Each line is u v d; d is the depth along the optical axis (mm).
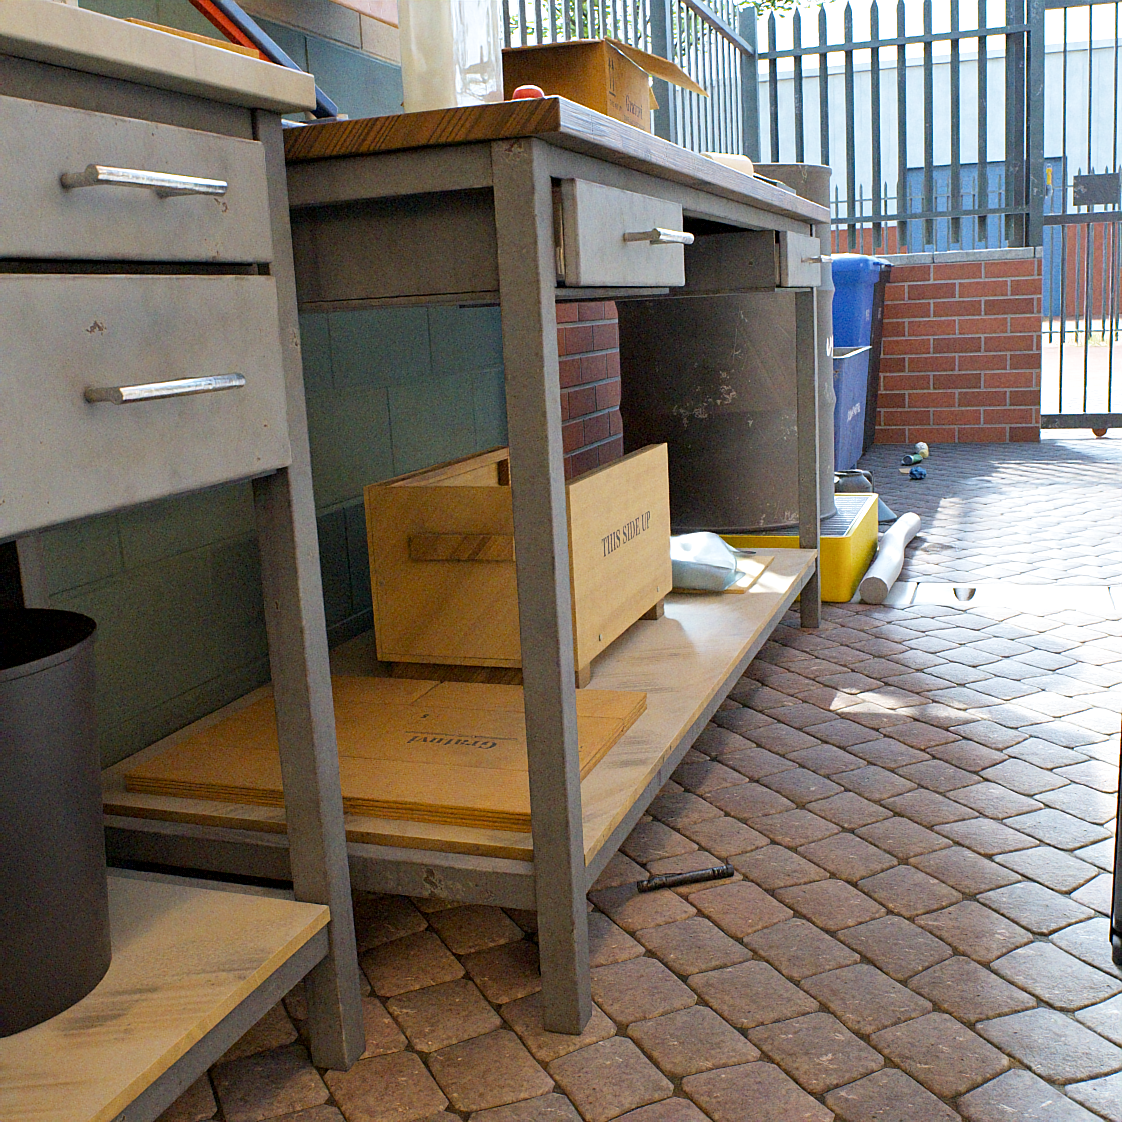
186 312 930
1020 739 2020
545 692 1193
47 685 958
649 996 1326
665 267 1444
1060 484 4591
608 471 1874
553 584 1168
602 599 1857
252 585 1965
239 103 1019
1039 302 5718
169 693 1772
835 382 4180
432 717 1643
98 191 837
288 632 1134
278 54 1528
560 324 3280
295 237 1243
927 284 5868
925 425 6002
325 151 1147
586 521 1782
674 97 4690
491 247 1176
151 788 1478
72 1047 958
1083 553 3395
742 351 3022
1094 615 2755
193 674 1824
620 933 1464
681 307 3034
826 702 2262
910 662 2478
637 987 1344
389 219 1205
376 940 1477
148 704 1728
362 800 1383
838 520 3233
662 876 1607
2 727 929
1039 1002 1277
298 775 1163
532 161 1095
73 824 999
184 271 964
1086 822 1692
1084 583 3049
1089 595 2941
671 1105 1140
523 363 1134
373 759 1497
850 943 1413
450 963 1417
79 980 1020
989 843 1647
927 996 1297
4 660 1131
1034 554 3421
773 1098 1141
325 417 2165
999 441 5900
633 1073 1192
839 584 2975
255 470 1020
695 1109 1132
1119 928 1320
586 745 1507
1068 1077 1144
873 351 5581
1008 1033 1219
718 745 2072
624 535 1956
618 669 1901
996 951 1374
